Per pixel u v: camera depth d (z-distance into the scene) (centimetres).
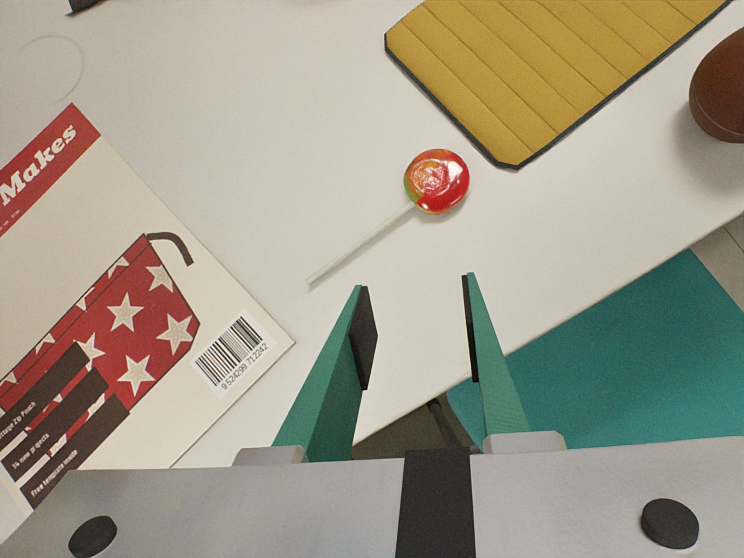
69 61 39.5
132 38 38.9
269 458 9.7
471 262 30.9
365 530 6.4
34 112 39.0
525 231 30.8
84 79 38.8
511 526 6.1
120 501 7.5
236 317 32.2
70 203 36.1
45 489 31.9
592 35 32.2
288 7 37.1
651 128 30.9
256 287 32.8
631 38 31.7
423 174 31.3
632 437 54.8
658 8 31.9
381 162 33.3
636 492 6.2
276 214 33.7
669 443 6.7
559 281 29.9
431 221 31.9
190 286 33.2
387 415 29.8
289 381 31.2
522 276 30.3
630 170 30.5
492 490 6.6
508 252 30.7
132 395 32.2
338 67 35.3
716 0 31.4
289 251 33.0
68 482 8.1
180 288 33.2
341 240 32.6
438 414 93.1
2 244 36.4
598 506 6.1
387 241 32.1
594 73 31.6
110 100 38.0
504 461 7.0
